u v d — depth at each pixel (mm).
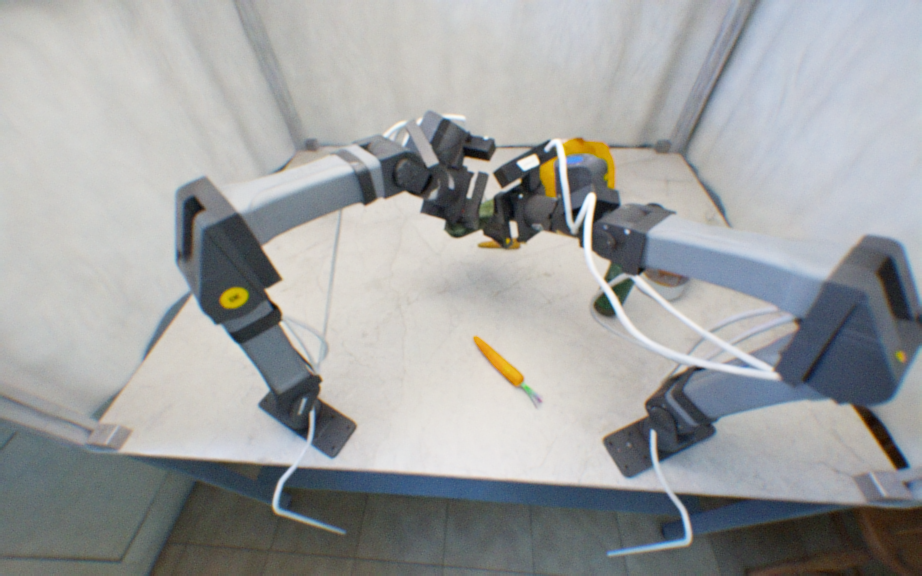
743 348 728
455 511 1253
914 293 297
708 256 367
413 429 640
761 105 899
